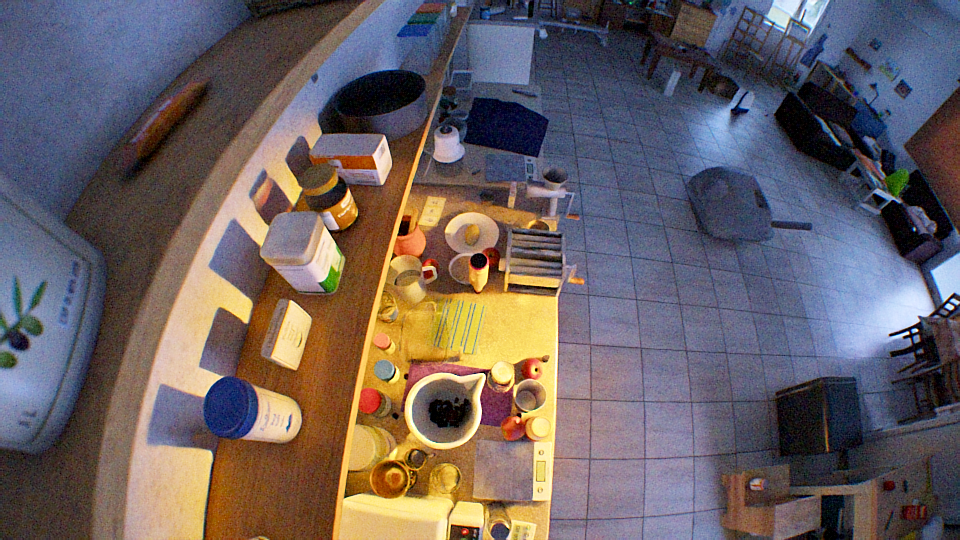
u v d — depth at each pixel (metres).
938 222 1.957
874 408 1.697
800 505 1.086
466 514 0.672
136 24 0.164
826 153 2.879
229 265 0.423
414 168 0.632
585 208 2.449
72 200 0.164
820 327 2.034
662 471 1.660
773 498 1.322
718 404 1.815
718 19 3.654
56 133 0.128
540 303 1.116
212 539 0.332
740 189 2.166
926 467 0.745
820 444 1.312
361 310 0.491
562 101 3.092
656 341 2.000
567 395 1.862
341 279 0.514
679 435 1.745
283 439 0.389
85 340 0.105
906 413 1.628
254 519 0.354
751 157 2.898
